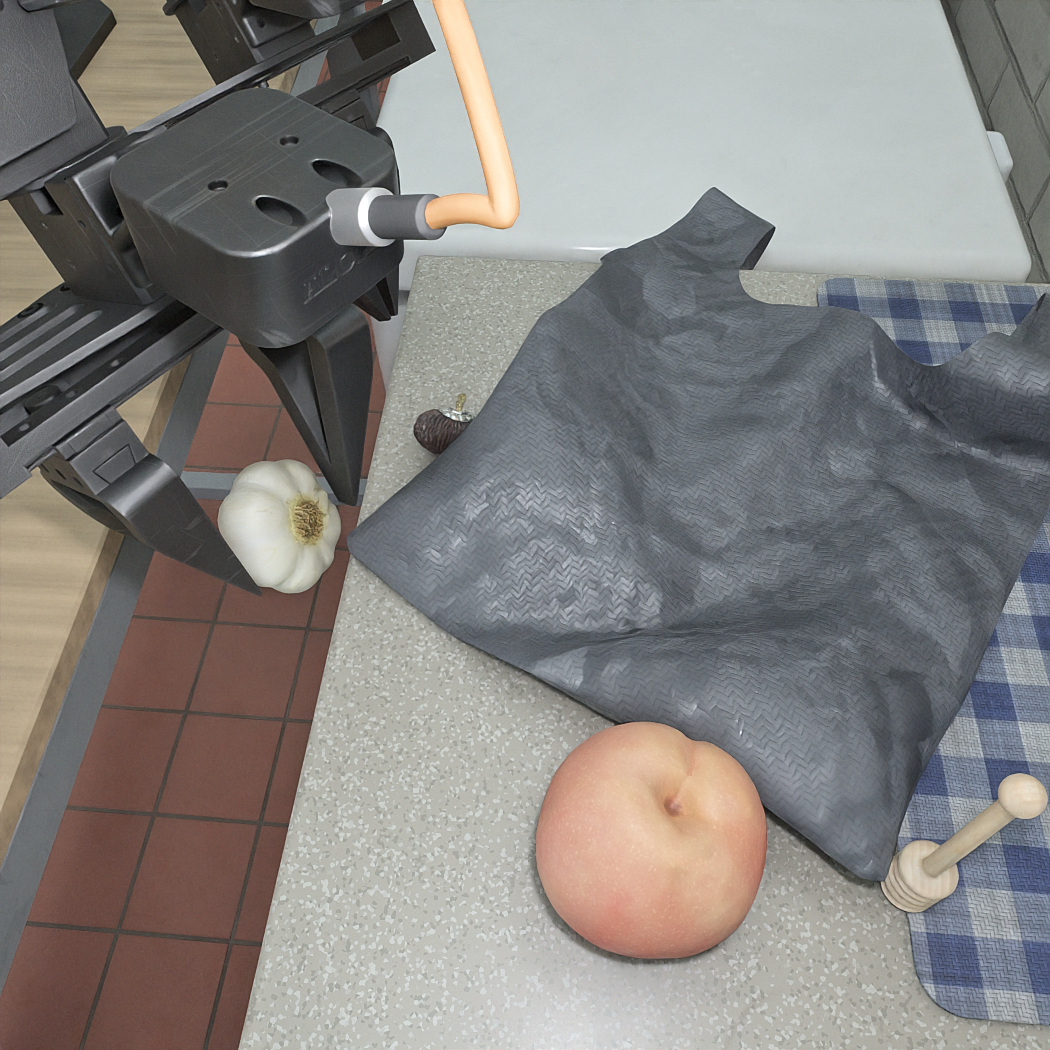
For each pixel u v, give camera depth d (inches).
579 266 21.40
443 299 20.81
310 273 7.16
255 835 48.79
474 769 14.56
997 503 17.09
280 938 13.17
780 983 12.76
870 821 12.52
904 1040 12.35
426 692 15.32
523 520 16.14
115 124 22.48
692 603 16.08
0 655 14.24
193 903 46.87
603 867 10.99
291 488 12.85
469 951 13.04
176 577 58.05
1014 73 42.52
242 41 13.22
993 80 44.75
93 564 15.21
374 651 15.76
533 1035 12.43
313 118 7.70
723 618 15.72
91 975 45.01
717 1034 12.42
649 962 12.93
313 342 11.43
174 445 18.25
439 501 16.28
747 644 14.36
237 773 50.74
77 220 8.84
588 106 28.66
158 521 10.30
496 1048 12.35
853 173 26.54
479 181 26.52
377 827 14.05
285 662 54.57
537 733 14.89
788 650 14.20
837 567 15.89
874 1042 12.34
